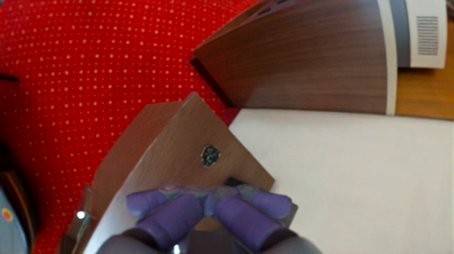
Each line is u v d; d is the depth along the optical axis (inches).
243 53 24.20
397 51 15.50
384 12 8.91
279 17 16.25
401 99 15.89
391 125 15.85
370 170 14.72
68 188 18.62
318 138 22.06
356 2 10.05
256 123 32.17
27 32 10.06
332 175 17.41
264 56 22.52
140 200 3.69
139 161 9.98
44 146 15.67
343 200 14.68
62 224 16.45
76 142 20.18
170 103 16.44
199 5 33.55
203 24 35.10
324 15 13.14
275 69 23.43
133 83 26.78
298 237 2.27
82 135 20.96
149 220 2.73
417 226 7.50
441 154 9.06
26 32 9.89
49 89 15.87
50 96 16.16
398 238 8.25
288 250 1.98
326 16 13.10
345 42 14.07
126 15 23.35
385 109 16.52
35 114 14.22
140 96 27.98
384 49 11.57
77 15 16.72
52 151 16.82
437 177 8.37
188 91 34.75
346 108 21.02
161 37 29.10
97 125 22.86
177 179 11.97
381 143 15.60
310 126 24.29
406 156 12.46
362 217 12.17
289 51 19.49
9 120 9.98
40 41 12.74
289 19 15.80
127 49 24.98
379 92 15.56
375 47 12.15
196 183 13.15
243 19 37.76
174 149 11.70
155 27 27.84
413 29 11.43
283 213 4.15
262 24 18.24
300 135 24.32
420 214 7.95
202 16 34.59
